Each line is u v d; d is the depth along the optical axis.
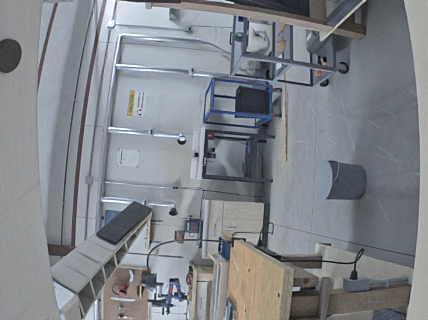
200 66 4.896
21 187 0.068
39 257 0.080
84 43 4.616
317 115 3.162
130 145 4.646
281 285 1.156
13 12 0.051
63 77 4.603
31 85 0.062
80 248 0.140
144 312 4.413
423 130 0.565
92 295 0.135
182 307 4.519
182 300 4.126
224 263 2.047
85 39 4.625
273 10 2.110
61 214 4.419
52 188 4.435
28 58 0.059
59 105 4.558
